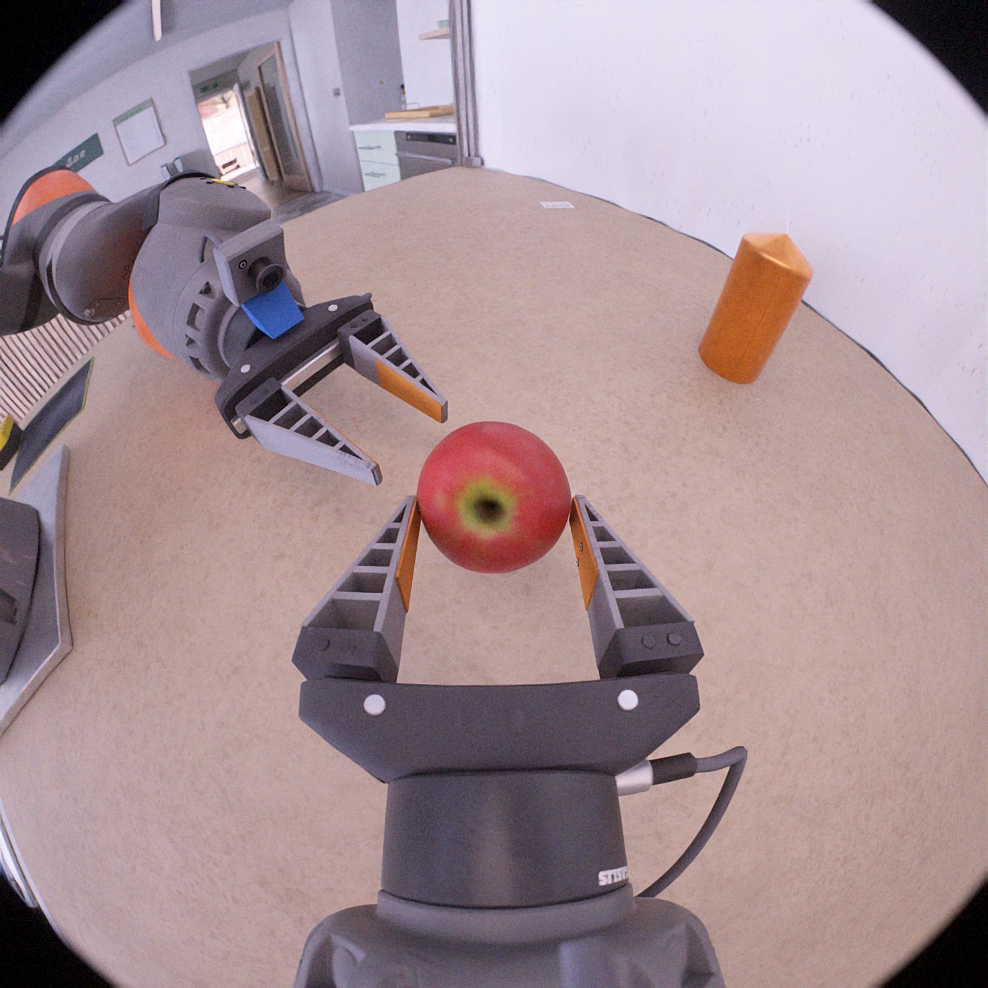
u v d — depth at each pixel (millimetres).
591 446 284
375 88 1956
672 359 337
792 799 150
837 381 335
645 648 105
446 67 1193
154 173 1845
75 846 93
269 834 149
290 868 139
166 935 78
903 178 175
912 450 286
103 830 116
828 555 232
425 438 290
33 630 178
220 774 165
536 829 57
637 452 281
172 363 373
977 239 130
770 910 108
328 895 132
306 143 2703
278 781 169
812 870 116
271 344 187
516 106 537
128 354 407
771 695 188
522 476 145
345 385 324
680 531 248
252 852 141
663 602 123
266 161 3632
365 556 138
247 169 6033
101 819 121
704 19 193
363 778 174
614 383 318
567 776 68
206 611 221
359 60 1652
